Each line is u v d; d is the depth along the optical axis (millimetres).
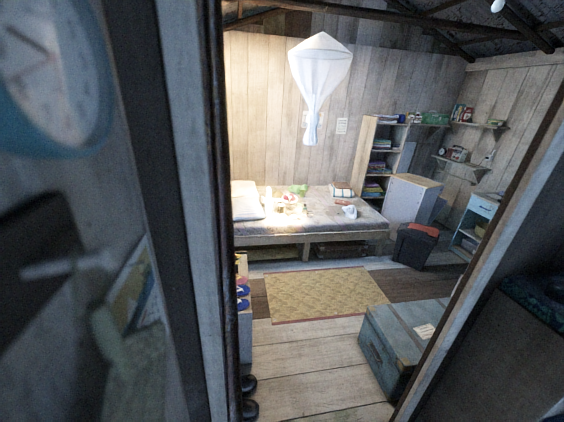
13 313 211
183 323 760
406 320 1734
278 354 1850
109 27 419
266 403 1553
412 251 2843
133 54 441
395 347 1538
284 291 2441
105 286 273
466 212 3091
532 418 863
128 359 305
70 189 321
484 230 2934
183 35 420
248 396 1583
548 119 675
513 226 795
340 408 1554
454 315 983
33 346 257
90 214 364
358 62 3168
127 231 487
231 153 3404
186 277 684
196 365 862
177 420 834
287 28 2884
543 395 830
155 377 427
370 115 3517
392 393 1560
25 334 248
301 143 3519
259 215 2604
